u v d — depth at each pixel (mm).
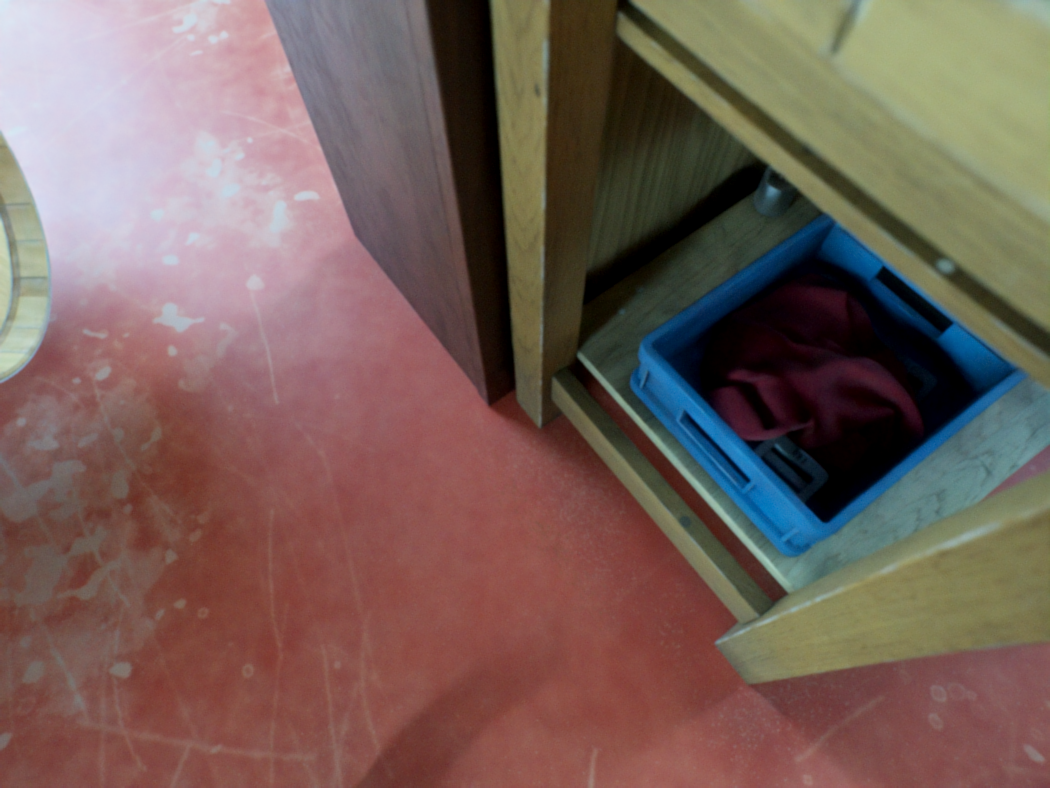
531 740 852
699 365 850
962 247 301
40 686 892
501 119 552
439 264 817
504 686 877
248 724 865
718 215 965
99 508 985
